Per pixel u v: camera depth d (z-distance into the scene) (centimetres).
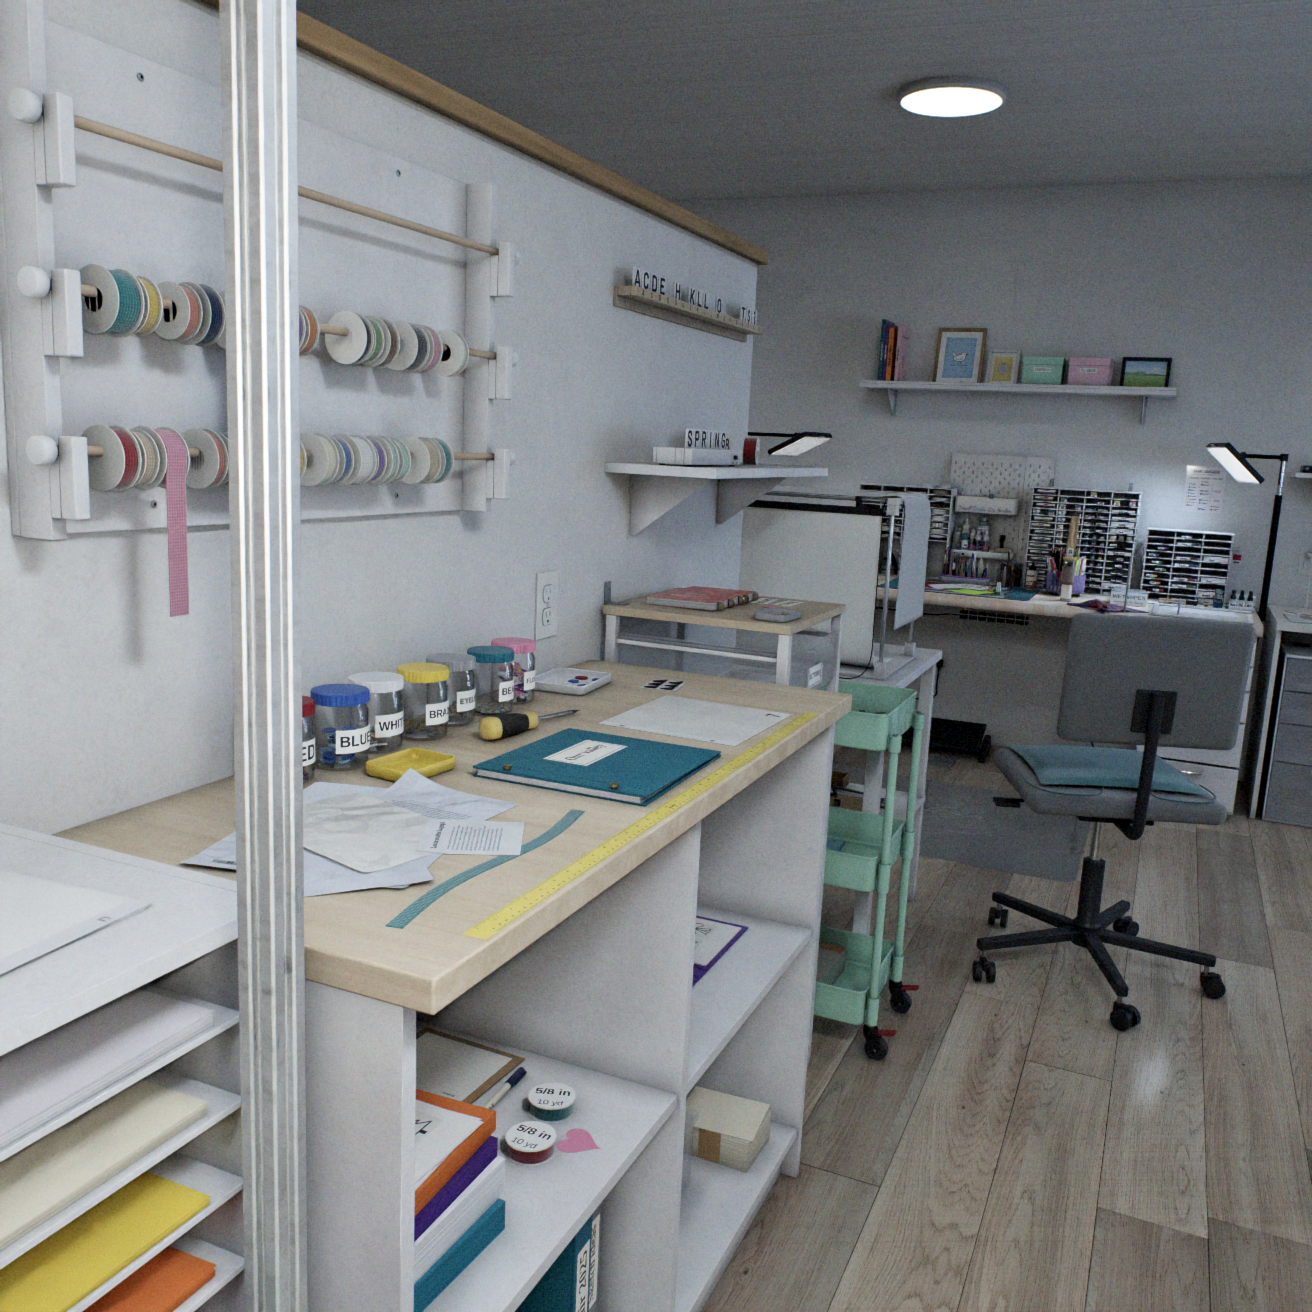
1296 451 466.9
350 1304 95.0
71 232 105.6
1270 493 472.8
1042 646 517.7
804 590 291.7
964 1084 244.0
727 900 207.4
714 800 138.0
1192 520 485.8
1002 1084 244.7
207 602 127.4
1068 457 501.9
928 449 525.4
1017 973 297.8
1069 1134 227.9
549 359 188.5
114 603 116.2
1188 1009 282.6
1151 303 480.3
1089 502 492.6
